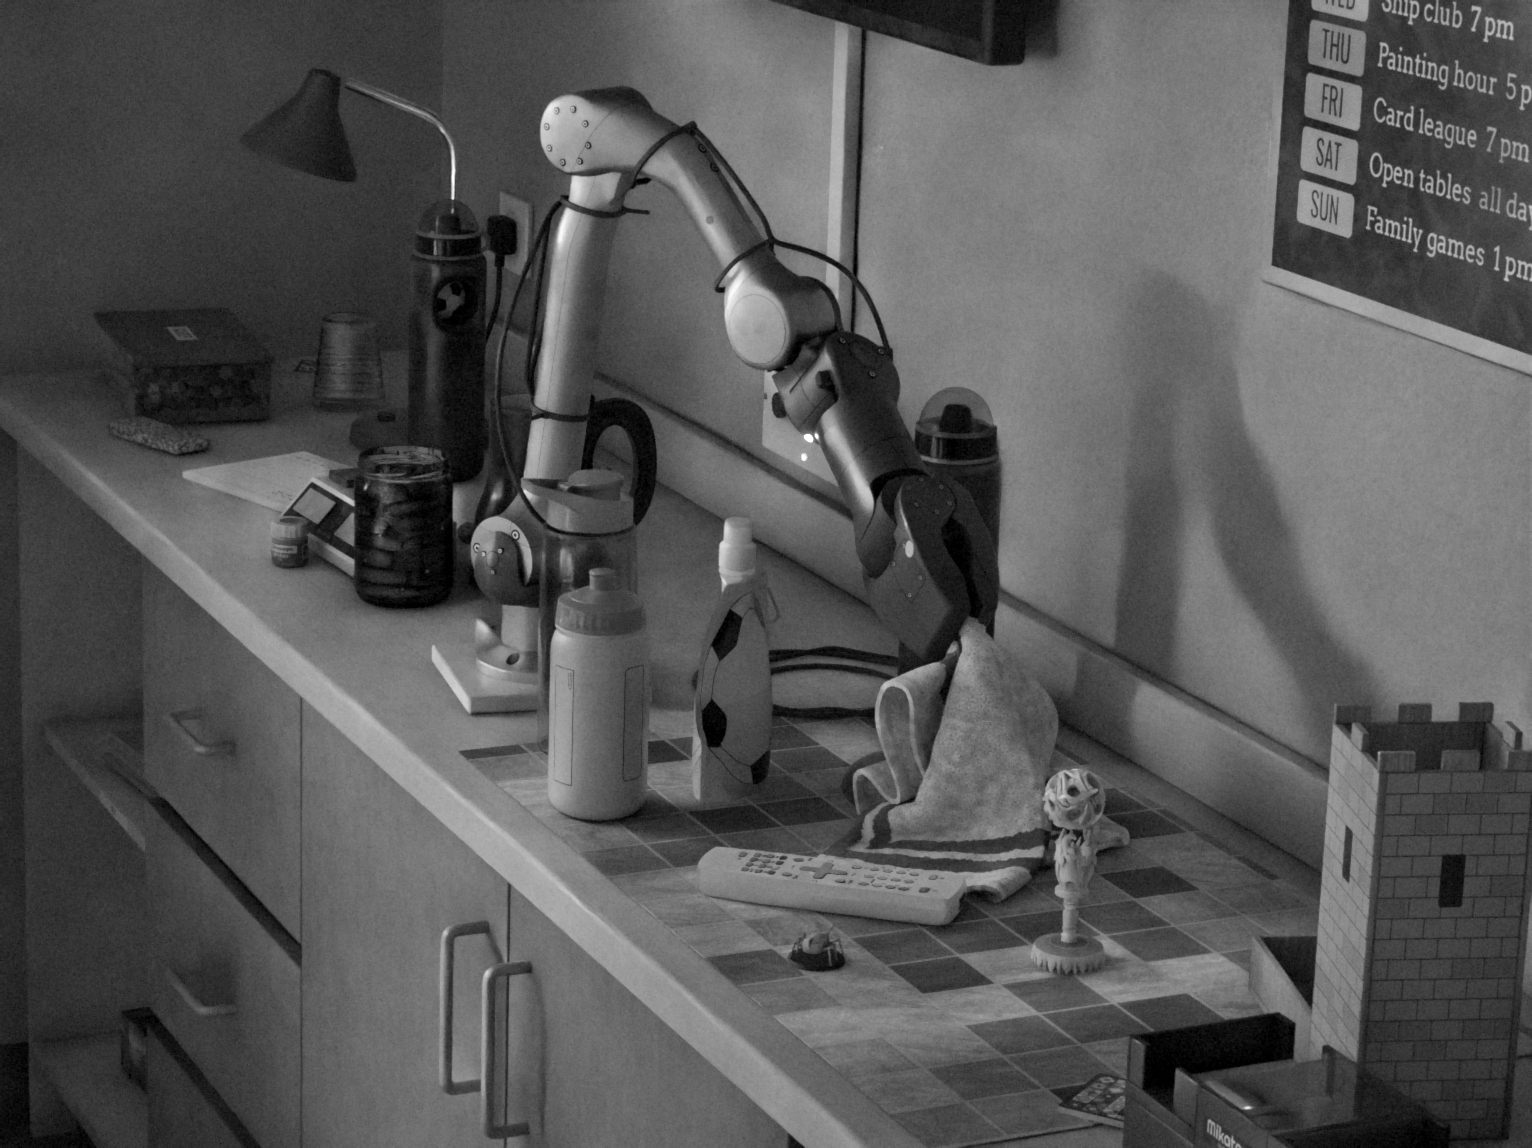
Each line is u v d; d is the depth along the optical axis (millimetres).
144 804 4115
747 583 2922
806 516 3576
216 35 4305
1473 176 2593
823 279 3557
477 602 3446
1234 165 2895
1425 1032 2340
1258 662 2922
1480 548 2647
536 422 3135
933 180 3341
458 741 3058
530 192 4209
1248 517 2918
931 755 2810
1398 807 2299
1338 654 2820
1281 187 2810
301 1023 3442
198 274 4366
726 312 2983
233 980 3622
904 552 2834
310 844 3369
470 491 3831
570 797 2868
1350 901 2351
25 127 4241
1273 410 2873
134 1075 4354
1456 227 2615
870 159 3449
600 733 2850
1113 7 3038
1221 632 2967
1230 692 2962
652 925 2676
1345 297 2746
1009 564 3272
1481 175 2584
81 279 4311
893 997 2557
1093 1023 2524
